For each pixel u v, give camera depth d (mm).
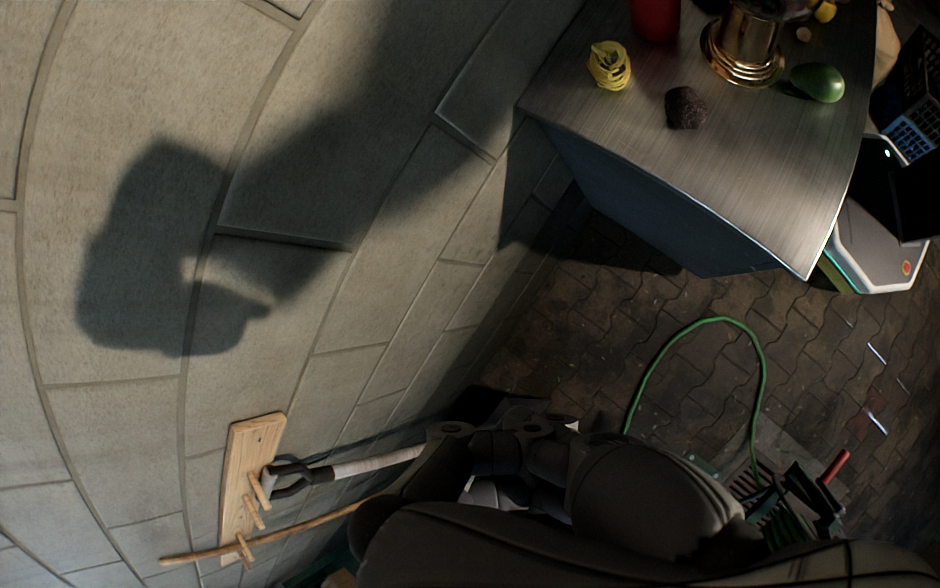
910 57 378
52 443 131
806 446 827
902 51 396
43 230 106
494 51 395
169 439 310
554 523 97
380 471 1214
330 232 381
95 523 188
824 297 852
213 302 295
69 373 157
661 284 1145
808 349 873
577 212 1125
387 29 272
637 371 1168
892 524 435
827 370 824
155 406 275
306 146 291
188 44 150
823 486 392
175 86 161
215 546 524
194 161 209
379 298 541
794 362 896
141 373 244
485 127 485
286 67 227
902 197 490
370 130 338
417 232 518
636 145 416
